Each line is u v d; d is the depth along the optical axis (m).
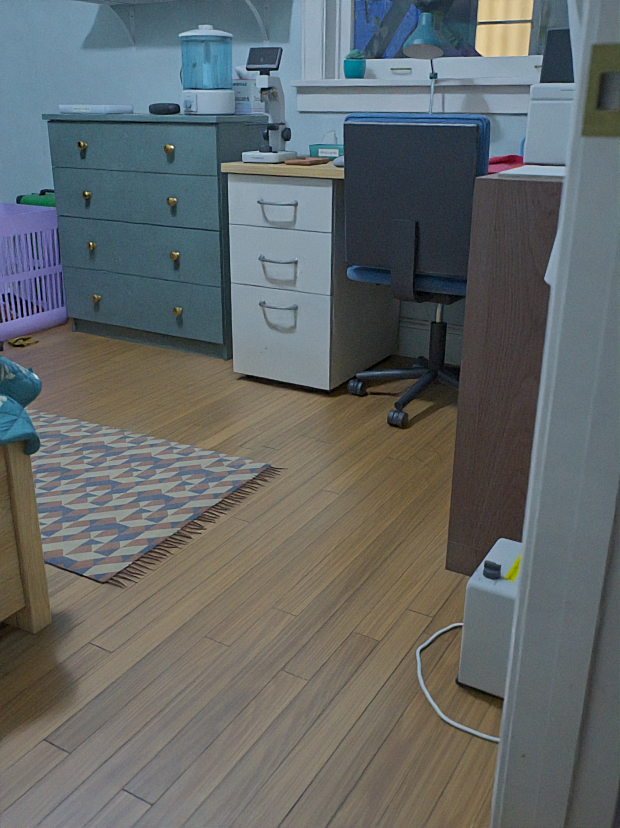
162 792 1.152
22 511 1.409
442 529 1.870
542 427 0.768
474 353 1.524
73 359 3.095
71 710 1.307
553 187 1.359
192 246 2.973
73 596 1.609
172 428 2.443
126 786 1.162
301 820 1.108
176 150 2.876
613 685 0.807
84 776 1.179
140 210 3.044
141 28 3.321
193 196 2.901
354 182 2.280
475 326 1.506
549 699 0.850
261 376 2.805
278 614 1.555
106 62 3.464
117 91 3.482
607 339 0.694
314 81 2.956
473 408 1.560
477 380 1.538
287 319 2.676
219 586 1.645
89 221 3.193
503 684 1.307
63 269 3.349
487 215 1.430
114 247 3.168
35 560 1.458
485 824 1.104
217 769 1.193
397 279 2.297
